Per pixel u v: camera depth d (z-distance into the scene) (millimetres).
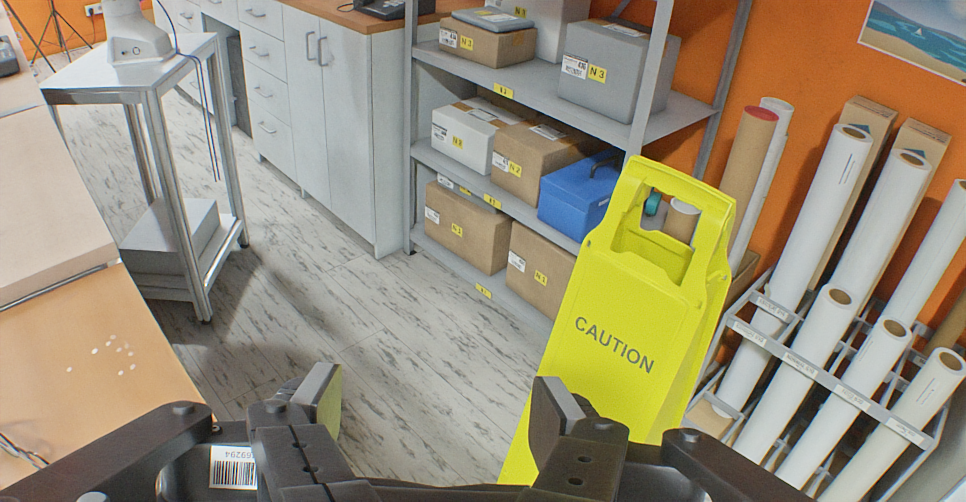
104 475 80
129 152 2806
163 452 95
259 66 2347
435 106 2047
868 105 1192
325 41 1882
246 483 112
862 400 1118
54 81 1382
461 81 2074
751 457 1446
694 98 1628
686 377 1180
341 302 2019
